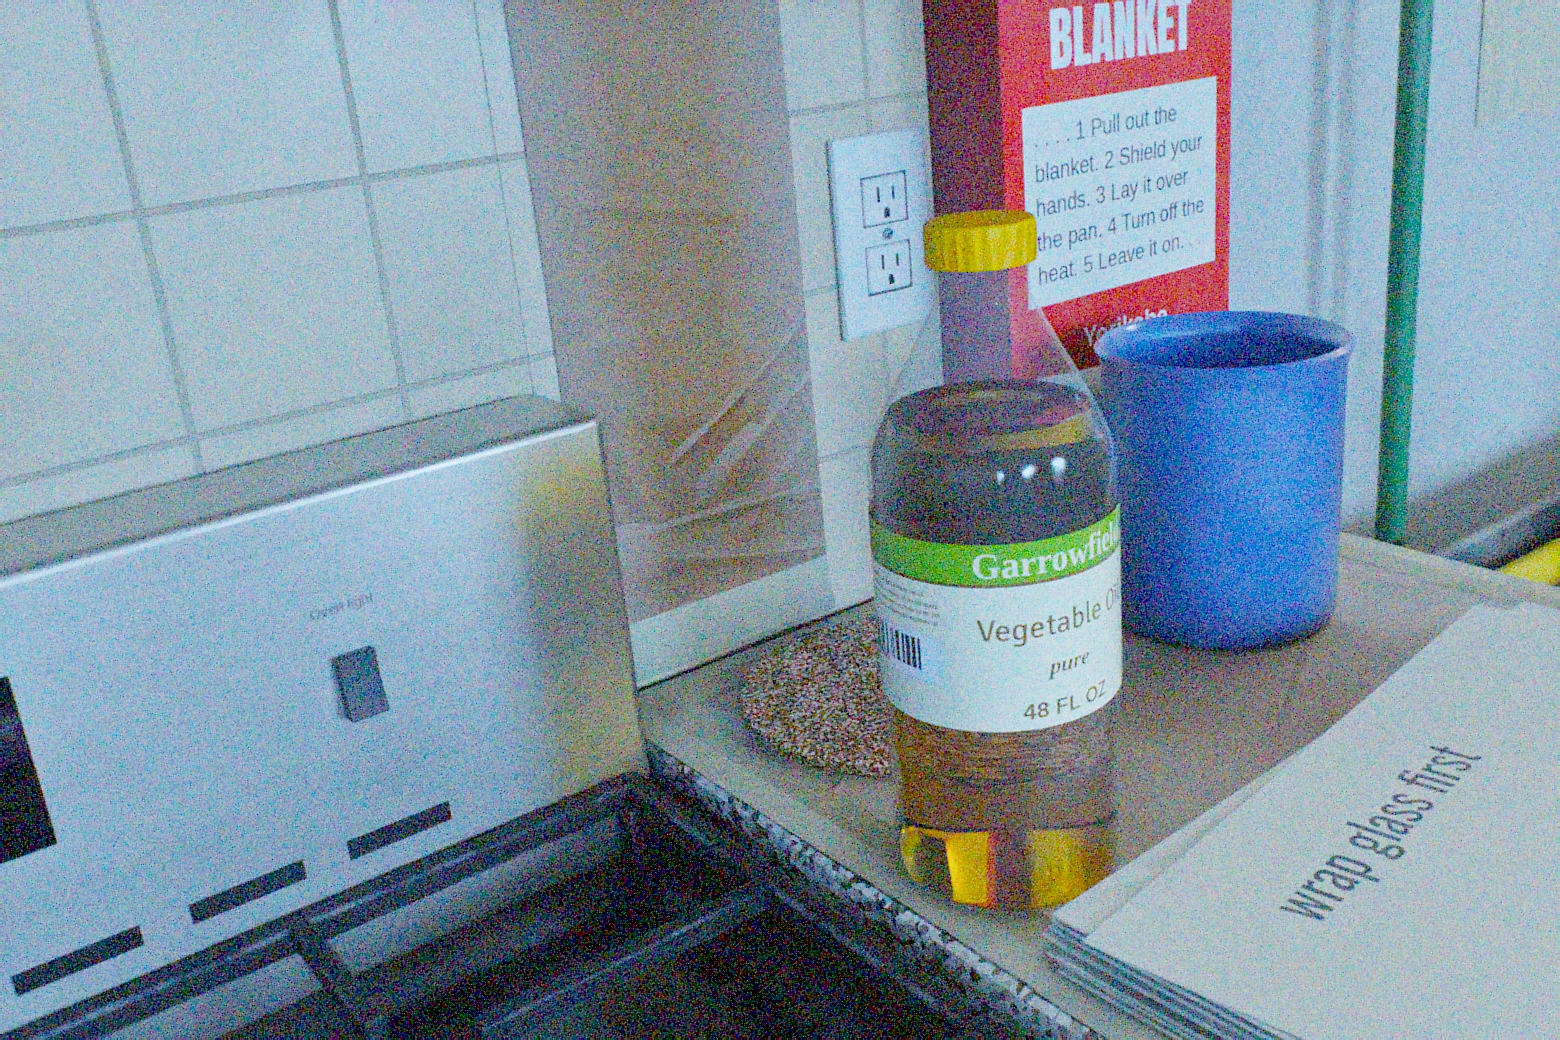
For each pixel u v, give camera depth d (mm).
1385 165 1159
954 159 856
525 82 711
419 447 663
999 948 580
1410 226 1069
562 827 713
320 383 686
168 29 614
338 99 662
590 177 742
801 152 817
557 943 688
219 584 602
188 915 626
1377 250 1178
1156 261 919
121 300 627
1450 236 1236
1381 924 524
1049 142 842
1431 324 1249
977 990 582
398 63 674
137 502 622
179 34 617
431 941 701
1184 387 758
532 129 718
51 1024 592
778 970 654
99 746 588
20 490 620
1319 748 642
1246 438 759
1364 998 488
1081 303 887
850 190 835
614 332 770
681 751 756
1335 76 1096
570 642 709
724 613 854
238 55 633
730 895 633
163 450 651
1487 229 1268
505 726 698
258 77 639
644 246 770
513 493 673
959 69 833
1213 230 945
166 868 616
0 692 561
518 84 709
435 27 680
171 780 609
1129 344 853
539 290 741
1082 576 552
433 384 719
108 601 578
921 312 887
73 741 582
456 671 676
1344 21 1088
